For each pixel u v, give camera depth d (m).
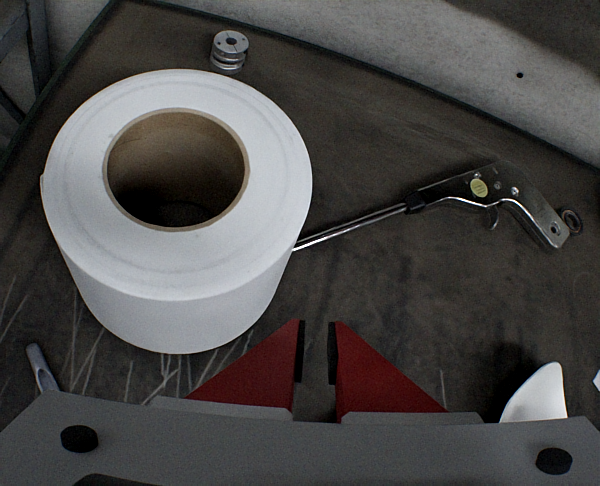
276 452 0.073
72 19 0.538
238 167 0.306
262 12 0.502
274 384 0.119
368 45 0.515
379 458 0.072
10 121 0.740
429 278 0.423
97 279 0.243
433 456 0.073
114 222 0.256
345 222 0.425
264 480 0.066
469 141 0.510
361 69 0.514
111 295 0.255
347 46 0.522
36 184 0.367
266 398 0.111
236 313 0.297
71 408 0.079
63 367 0.315
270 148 0.296
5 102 0.688
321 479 0.067
